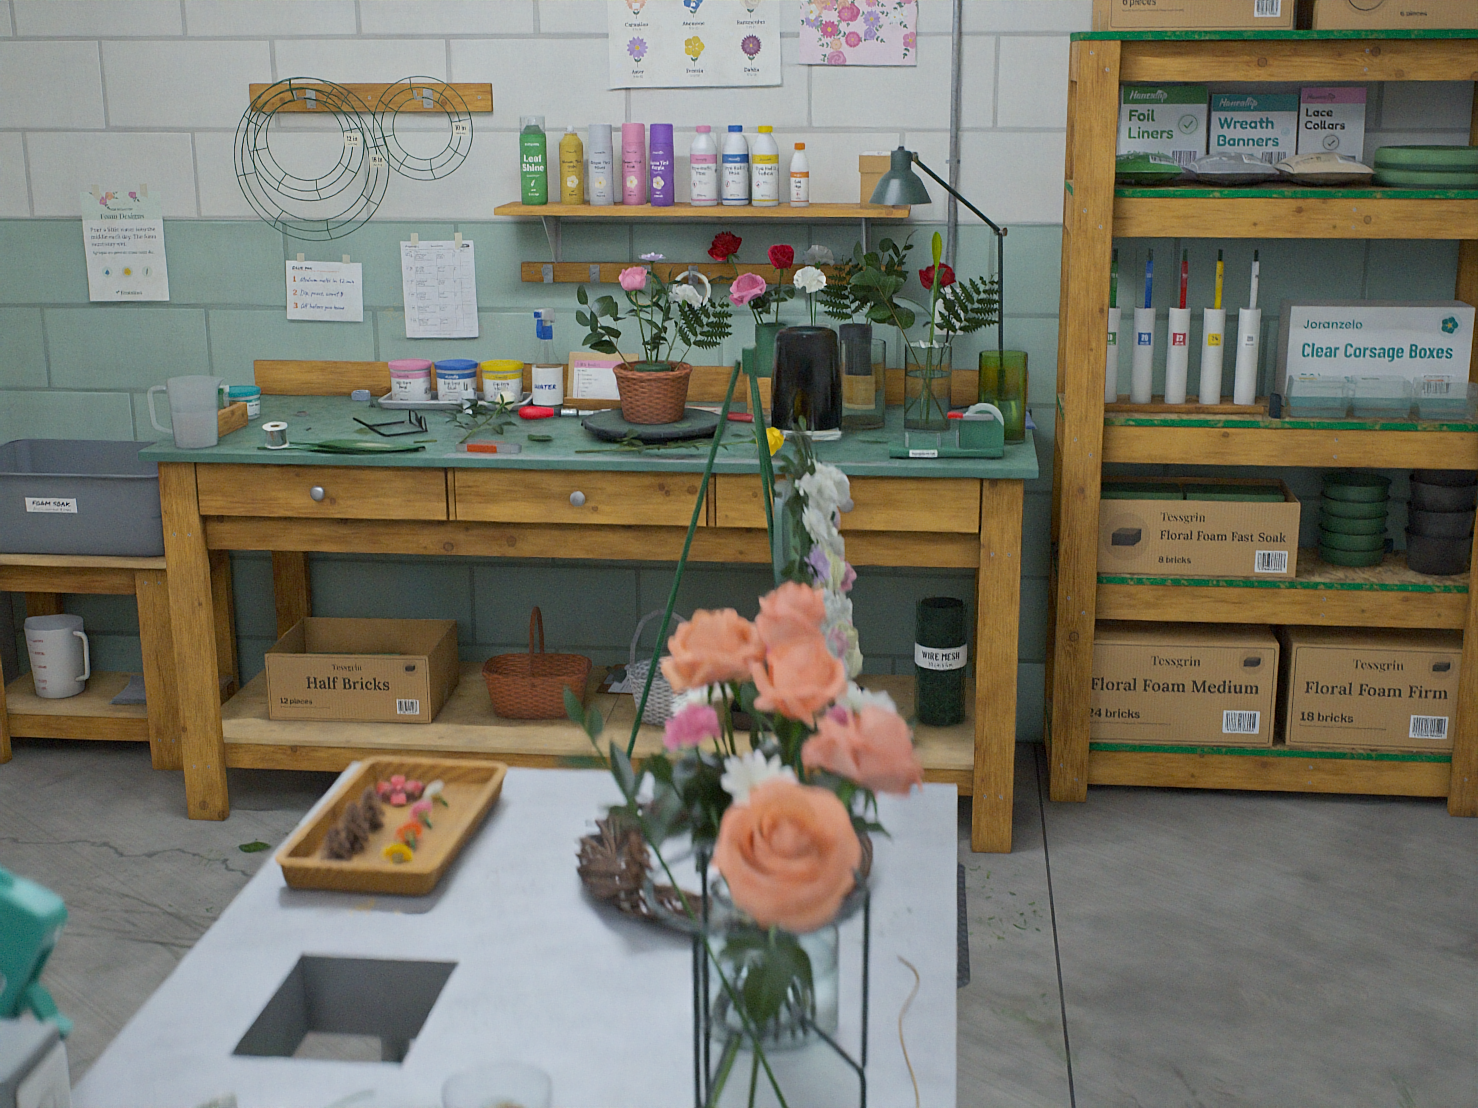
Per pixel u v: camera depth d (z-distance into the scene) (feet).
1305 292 14.869
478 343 15.722
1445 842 14.016
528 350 15.690
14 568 15.348
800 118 14.952
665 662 5.312
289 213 15.611
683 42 14.874
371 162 15.209
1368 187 13.727
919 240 15.097
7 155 15.752
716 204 14.852
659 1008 5.650
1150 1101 10.566
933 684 14.481
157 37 15.359
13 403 16.316
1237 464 14.099
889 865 6.640
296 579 16.198
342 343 15.852
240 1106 5.131
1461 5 13.111
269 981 5.825
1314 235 13.606
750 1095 4.717
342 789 7.048
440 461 13.442
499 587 16.259
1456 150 13.442
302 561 16.149
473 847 6.806
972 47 14.664
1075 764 14.709
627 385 13.980
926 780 13.904
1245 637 14.629
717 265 15.256
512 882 6.516
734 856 3.858
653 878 4.457
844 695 5.123
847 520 13.310
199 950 6.029
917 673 16.043
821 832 3.927
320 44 15.222
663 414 14.029
